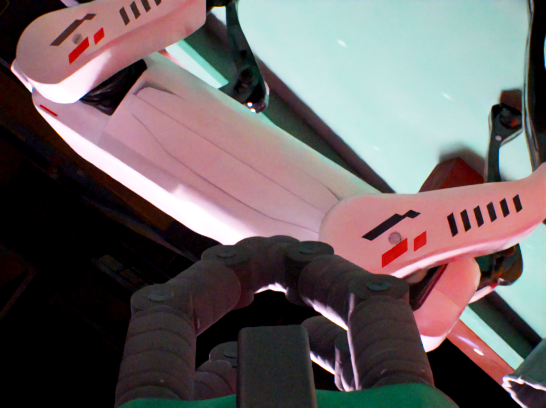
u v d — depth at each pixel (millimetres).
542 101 401
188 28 452
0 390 7040
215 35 827
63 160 2723
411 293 417
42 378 7212
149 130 454
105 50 434
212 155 446
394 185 900
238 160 443
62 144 2371
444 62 581
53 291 6836
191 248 2629
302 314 6118
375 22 592
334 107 801
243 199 437
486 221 384
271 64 802
